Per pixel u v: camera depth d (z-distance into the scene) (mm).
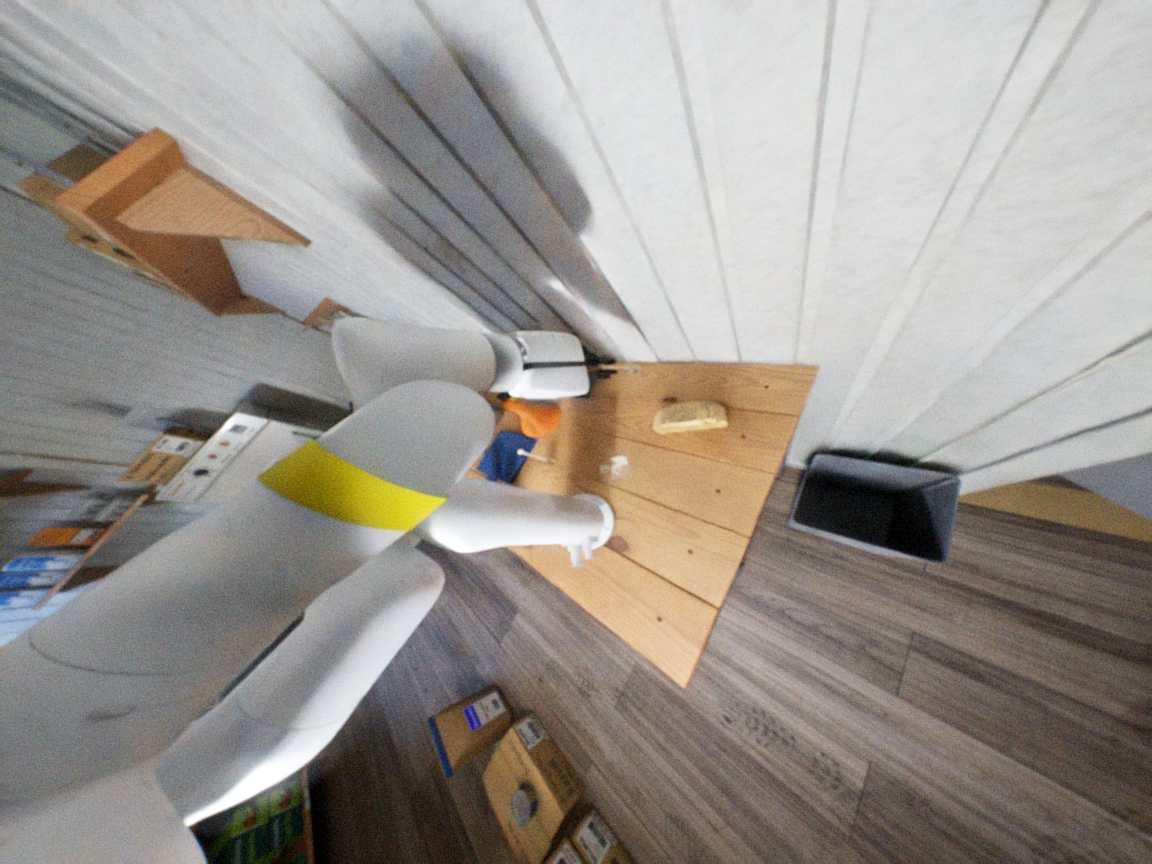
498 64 222
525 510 330
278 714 178
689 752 856
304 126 343
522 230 393
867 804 666
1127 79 143
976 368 348
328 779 1471
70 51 355
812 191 234
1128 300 230
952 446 547
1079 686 608
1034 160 177
